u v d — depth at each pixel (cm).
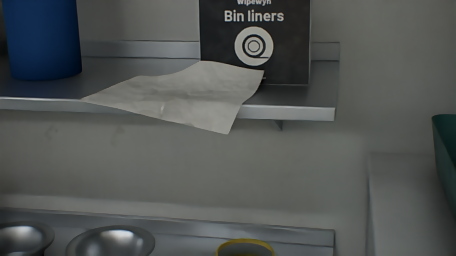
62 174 121.2
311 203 112.2
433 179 91.3
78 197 121.9
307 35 85.4
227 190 114.9
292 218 113.8
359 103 105.5
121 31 110.7
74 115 117.2
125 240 109.9
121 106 79.8
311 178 110.9
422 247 72.0
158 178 117.2
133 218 119.4
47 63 93.7
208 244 114.6
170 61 106.5
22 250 113.1
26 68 93.9
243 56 87.5
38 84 91.9
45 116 118.5
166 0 107.5
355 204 110.6
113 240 110.2
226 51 87.7
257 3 85.3
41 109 84.5
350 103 105.8
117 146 117.1
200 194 116.3
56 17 92.8
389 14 100.6
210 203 116.4
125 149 116.9
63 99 83.5
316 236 112.7
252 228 114.9
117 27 110.7
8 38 94.6
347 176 109.5
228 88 85.1
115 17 110.2
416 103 103.6
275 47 86.5
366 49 102.8
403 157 100.3
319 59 103.8
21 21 92.0
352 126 106.8
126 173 118.3
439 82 101.9
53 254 112.7
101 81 92.9
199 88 86.1
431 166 96.3
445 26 99.4
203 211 117.1
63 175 121.2
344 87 105.3
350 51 103.5
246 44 87.0
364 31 102.1
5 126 120.8
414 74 102.4
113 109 82.3
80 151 119.0
